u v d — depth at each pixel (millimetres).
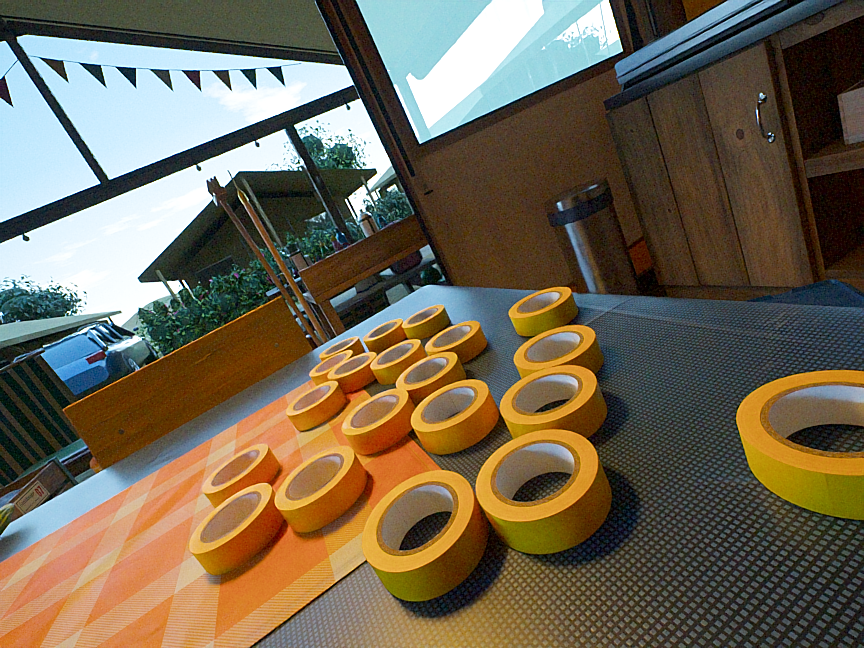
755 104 1273
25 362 3411
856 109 1174
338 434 381
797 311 248
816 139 1284
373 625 188
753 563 143
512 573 181
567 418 229
